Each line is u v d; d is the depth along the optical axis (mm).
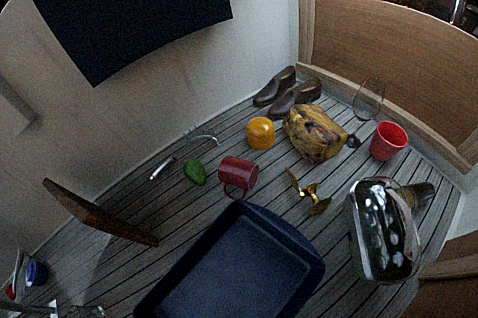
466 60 171
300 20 522
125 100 481
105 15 234
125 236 326
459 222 276
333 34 470
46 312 298
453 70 216
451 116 278
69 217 581
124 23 270
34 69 242
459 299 115
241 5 462
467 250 168
